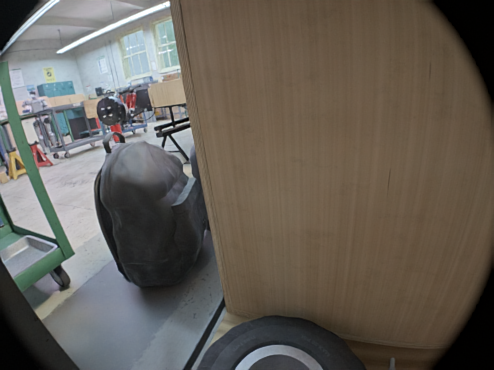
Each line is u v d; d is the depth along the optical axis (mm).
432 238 299
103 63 8138
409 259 323
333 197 332
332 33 253
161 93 1864
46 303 774
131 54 7626
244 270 458
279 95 305
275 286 445
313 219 358
